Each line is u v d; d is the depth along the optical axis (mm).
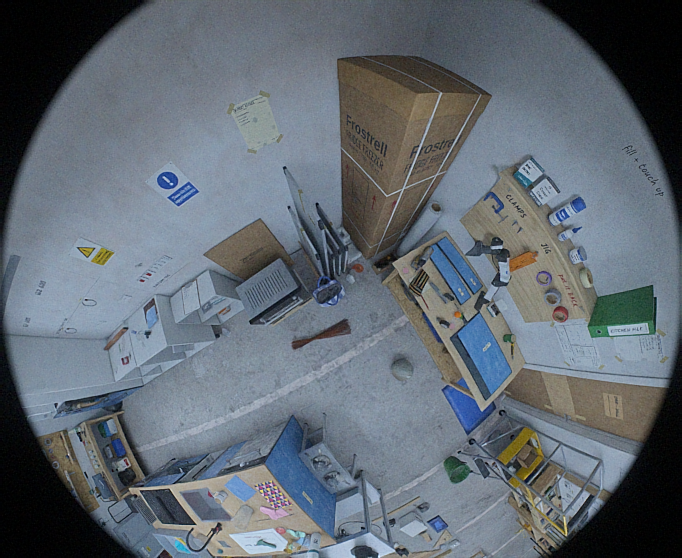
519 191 616
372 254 2082
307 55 503
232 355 1940
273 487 856
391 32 472
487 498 1280
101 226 530
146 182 586
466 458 1544
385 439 1686
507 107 502
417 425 1720
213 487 811
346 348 1972
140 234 776
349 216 1843
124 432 1461
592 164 300
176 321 1341
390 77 468
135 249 818
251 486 848
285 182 1216
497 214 942
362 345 1979
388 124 644
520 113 467
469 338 1238
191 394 1782
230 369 1895
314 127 923
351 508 1234
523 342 1152
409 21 412
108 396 1085
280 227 1659
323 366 1921
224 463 1098
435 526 1194
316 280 2178
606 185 280
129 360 1081
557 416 917
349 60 539
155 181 620
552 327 834
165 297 1372
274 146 909
